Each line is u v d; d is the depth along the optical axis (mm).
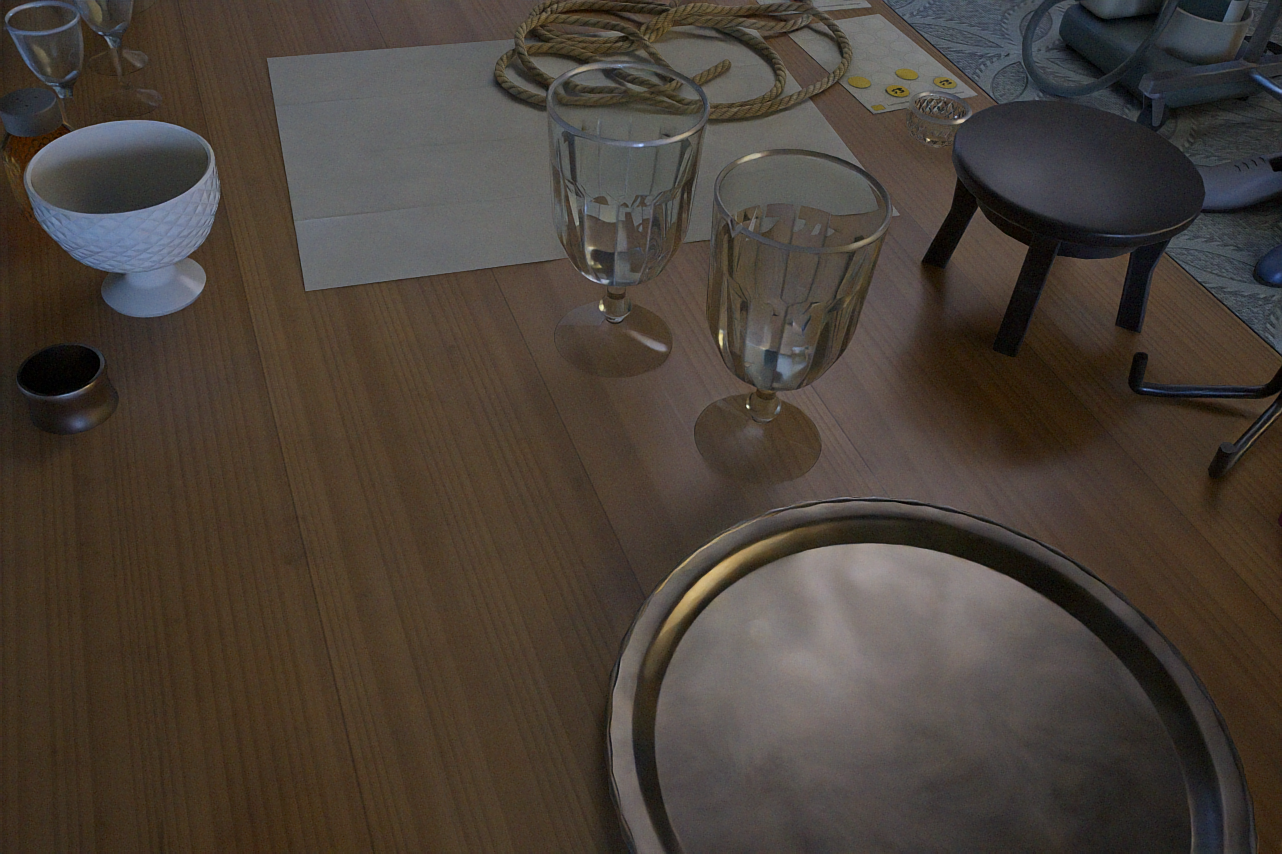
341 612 555
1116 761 522
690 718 523
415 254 756
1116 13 2562
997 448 666
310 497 604
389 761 502
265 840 473
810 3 1045
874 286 767
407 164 829
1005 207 670
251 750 501
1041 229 663
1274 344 1962
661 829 478
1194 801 509
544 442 644
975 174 686
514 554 587
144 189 710
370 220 779
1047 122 736
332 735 509
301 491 607
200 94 879
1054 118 740
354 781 494
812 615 568
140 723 506
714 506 619
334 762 500
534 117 887
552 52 959
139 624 542
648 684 528
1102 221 659
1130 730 534
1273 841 504
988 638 566
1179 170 705
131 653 531
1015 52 2667
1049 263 683
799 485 635
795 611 569
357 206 789
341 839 476
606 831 486
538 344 702
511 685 533
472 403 662
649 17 1022
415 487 614
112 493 597
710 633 556
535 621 559
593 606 568
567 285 745
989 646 562
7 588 551
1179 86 2354
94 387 616
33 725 502
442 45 958
